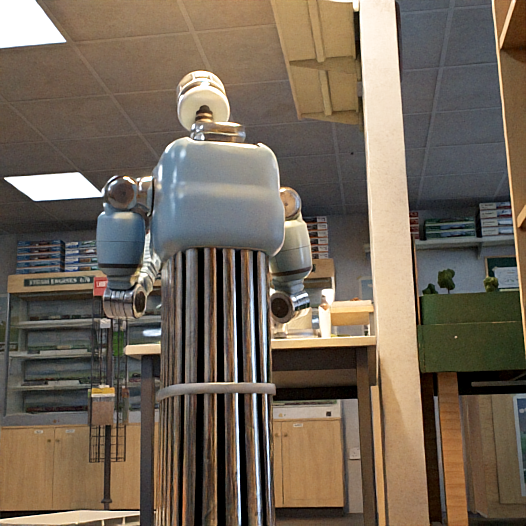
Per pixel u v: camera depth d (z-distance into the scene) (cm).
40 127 502.4
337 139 532.4
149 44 403.5
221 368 186.7
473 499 614.0
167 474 188.5
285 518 605.7
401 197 267.6
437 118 502.0
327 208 684.1
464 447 646.9
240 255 192.7
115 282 214.9
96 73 432.4
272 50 412.1
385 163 270.9
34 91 452.7
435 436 354.9
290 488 617.4
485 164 585.5
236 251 193.4
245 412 183.8
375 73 278.4
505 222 651.1
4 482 649.1
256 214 192.6
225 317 187.5
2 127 501.1
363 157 566.3
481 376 367.4
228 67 429.4
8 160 557.0
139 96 461.9
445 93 466.7
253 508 179.0
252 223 191.9
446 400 255.2
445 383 256.4
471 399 506.4
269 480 183.2
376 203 268.3
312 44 334.9
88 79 439.6
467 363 251.6
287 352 245.3
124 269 210.8
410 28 393.5
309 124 507.0
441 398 255.6
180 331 187.7
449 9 376.6
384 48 280.0
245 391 184.1
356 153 558.4
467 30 396.5
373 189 269.5
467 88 460.7
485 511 468.0
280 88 455.5
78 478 641.4
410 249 263.4
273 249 195.7
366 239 695.2
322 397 389.4
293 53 342.1
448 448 252.0
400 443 250.5
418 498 246.2
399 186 268.5
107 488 492.7
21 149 537.6
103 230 210.9
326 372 318.7
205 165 193.7
